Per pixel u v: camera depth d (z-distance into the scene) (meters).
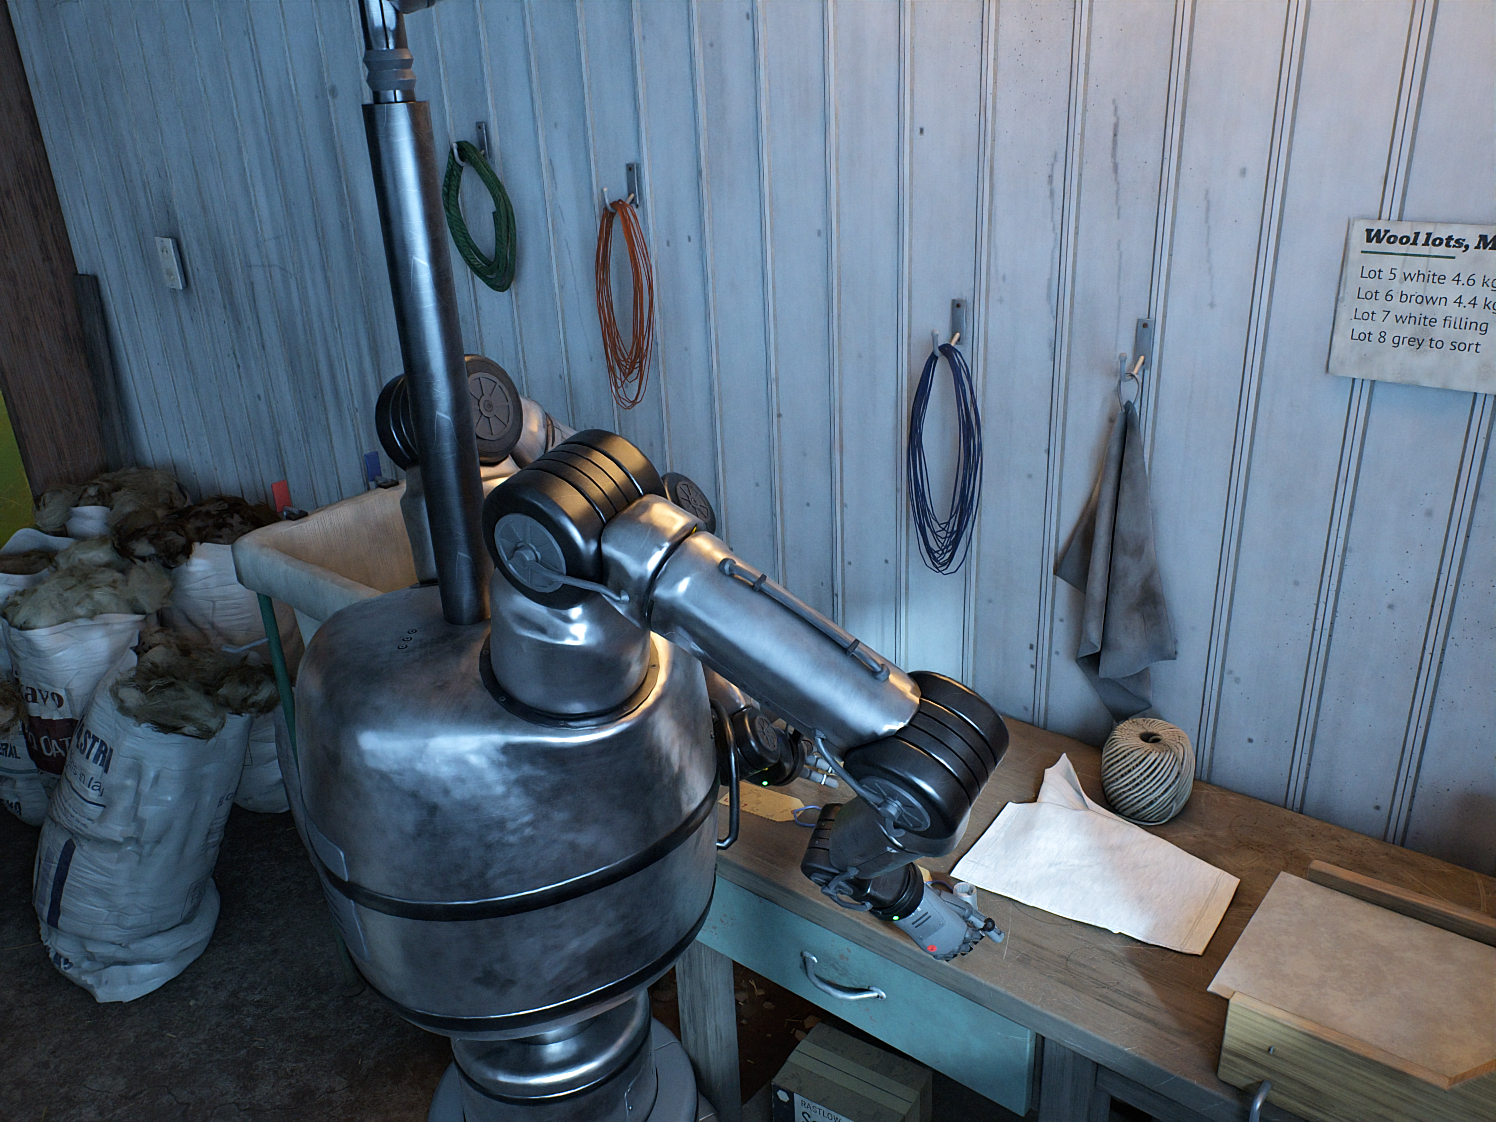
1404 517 1.365
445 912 1.025
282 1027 2.355
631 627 0.982
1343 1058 1.056
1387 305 1.296
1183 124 1.372
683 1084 1.376
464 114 2.131
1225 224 1.381
